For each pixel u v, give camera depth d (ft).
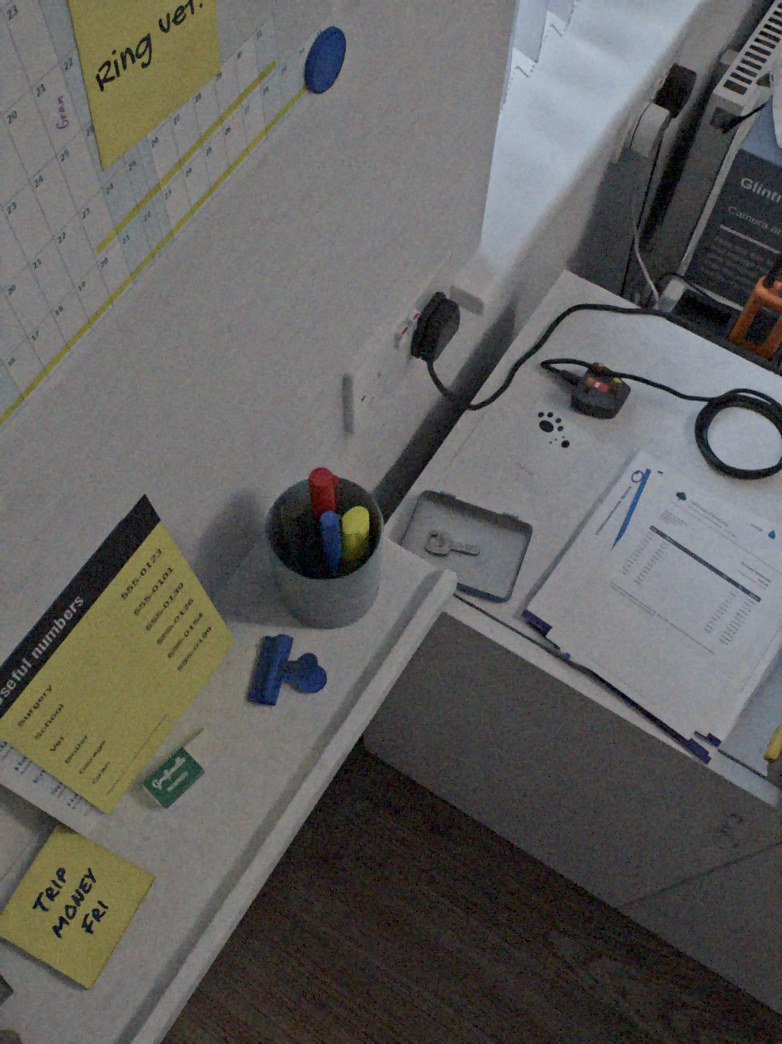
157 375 1.725
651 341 3.486
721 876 3.645
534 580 3.111
